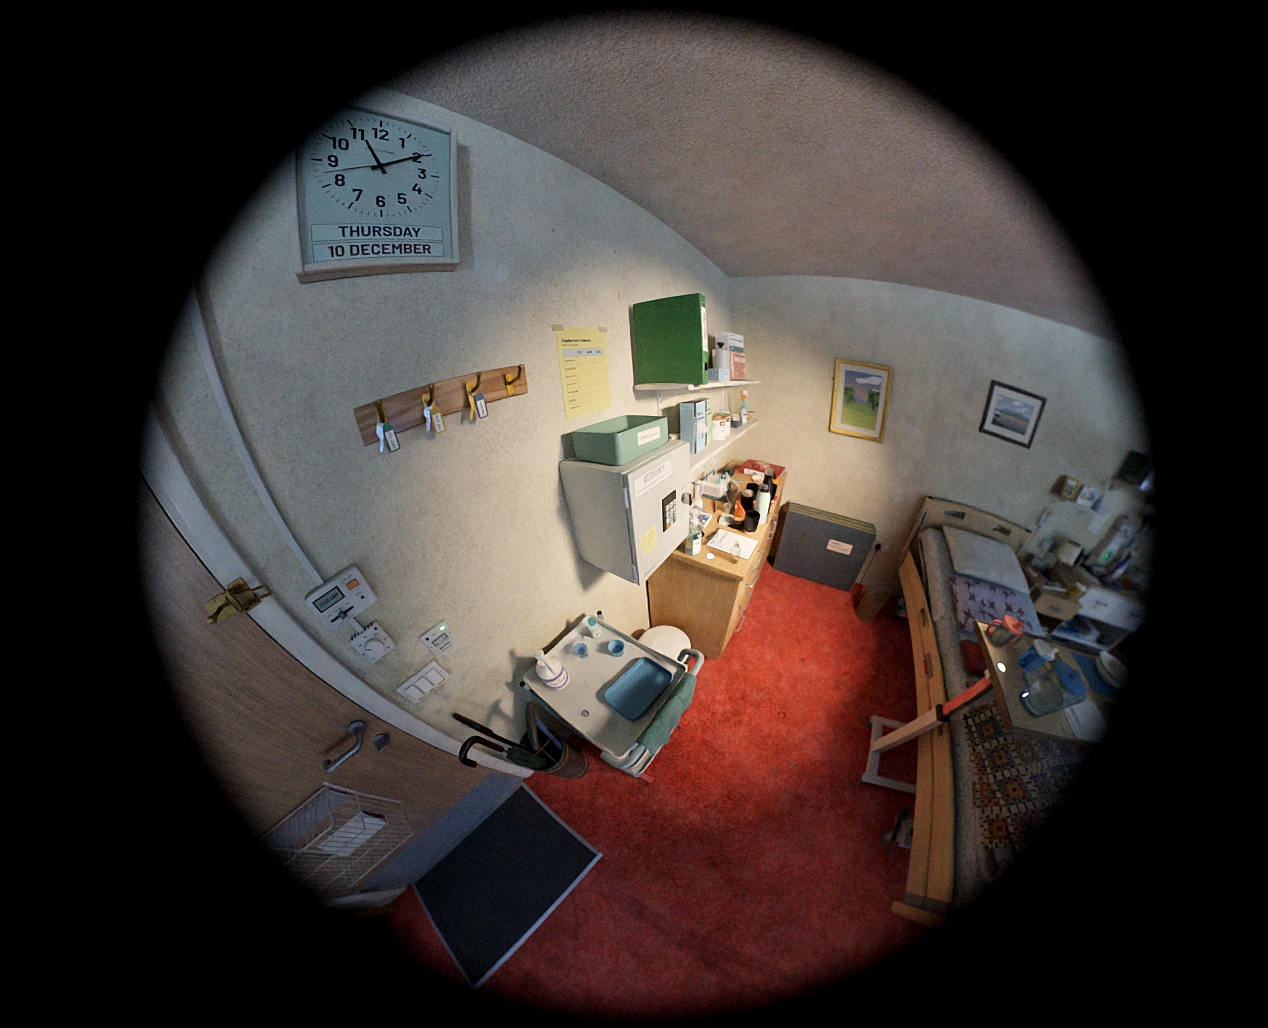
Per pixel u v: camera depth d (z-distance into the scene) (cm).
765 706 115.9
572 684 71.2
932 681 62.7
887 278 75.1
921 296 70.3
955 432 93.0
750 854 49.1
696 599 120.7
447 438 44.7
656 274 80.0
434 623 48.8
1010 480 72.6
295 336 13.1
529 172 27.5
